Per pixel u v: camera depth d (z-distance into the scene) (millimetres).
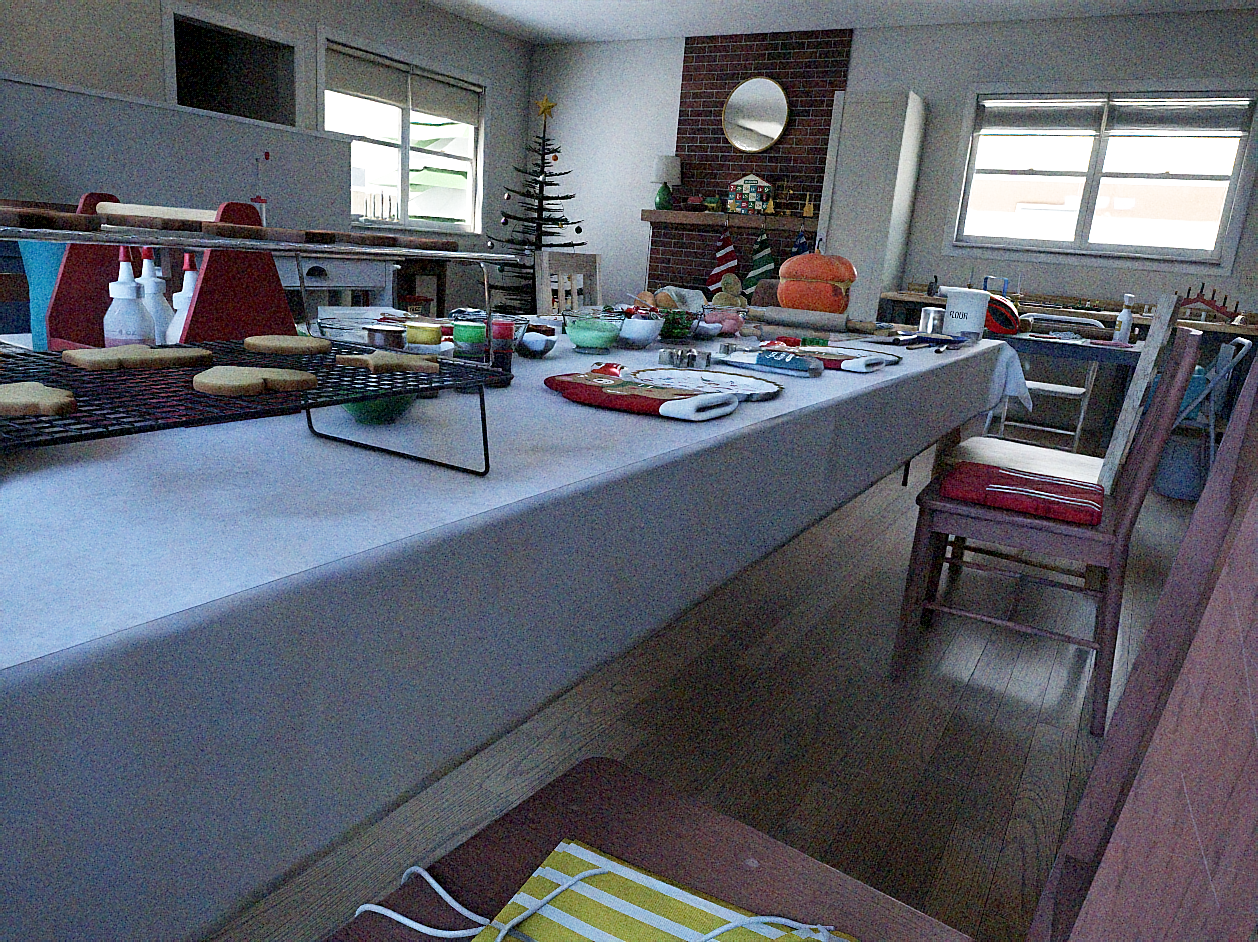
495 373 690
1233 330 4834
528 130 7794
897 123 5681
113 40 4719
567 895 682
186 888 472
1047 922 613
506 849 734
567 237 7778
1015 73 5779
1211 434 3585
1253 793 209
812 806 1581
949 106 6016
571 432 920
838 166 5928
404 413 946
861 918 690
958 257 6153
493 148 7453
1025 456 2550
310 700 522
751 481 1083
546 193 7811
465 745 668
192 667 448
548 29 7023
